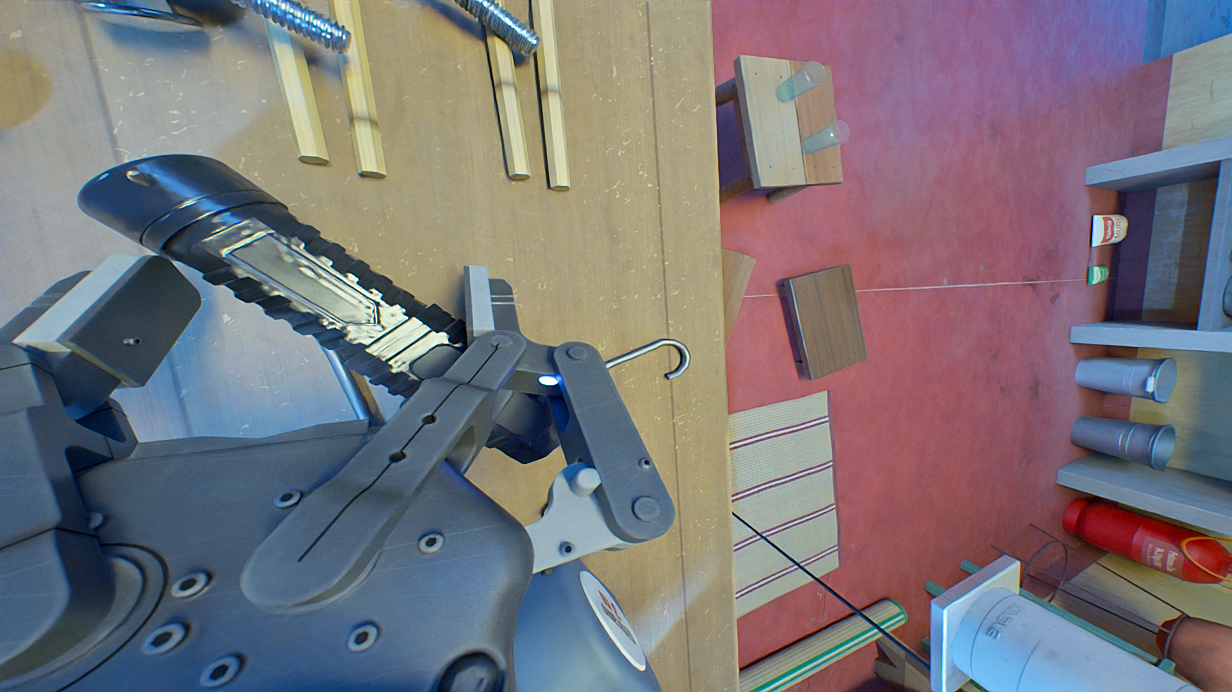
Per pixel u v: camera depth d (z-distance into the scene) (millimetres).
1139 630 1760
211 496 58
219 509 57
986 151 1518
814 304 1142
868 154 1257
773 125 826
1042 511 2071
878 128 1263
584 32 153
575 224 160
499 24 129
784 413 1224
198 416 119
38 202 102
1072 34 1682
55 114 102
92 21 103
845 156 1217
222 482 59
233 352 121
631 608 192
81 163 104
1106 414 2245
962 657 297
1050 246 1802
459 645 52
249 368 123
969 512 1762
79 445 61
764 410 1189
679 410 191
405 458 64
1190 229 1908
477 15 128
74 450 61
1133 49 1928
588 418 84
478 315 102
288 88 114
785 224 1149
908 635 1664
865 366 1363
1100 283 2061
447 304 144
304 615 50
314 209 125
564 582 140
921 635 1707
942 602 300
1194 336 1636
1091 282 1982
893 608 1483
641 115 167
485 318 101
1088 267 1984
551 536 70
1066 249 1868
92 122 104
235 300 120
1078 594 1975
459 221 143
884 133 1277
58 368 70
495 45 135
